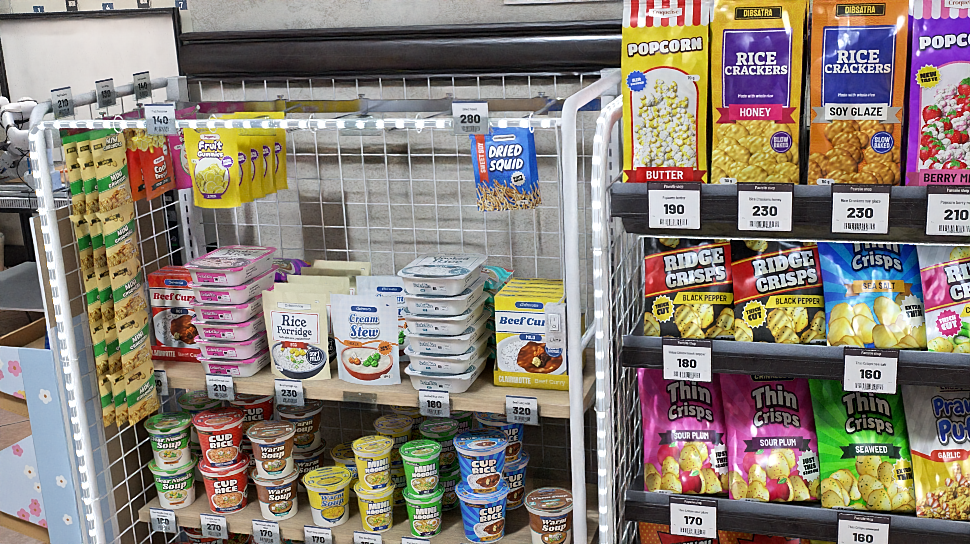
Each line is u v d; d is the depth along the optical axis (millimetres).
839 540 1799
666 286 1845
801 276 1792
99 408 2168
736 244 1831
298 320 2087
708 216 1657
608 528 1836
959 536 1742
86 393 2199
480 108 1689
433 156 2215
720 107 1640
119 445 2307
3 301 5740
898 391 1863
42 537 2248
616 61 2155
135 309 2084
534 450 2456
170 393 2477
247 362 2110
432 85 2301
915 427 1821
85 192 1977
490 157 1842
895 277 1755
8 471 2209
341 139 2394
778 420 1878
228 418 2201
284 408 2278
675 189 1658
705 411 1922
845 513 1783
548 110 2088
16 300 5746
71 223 2071
